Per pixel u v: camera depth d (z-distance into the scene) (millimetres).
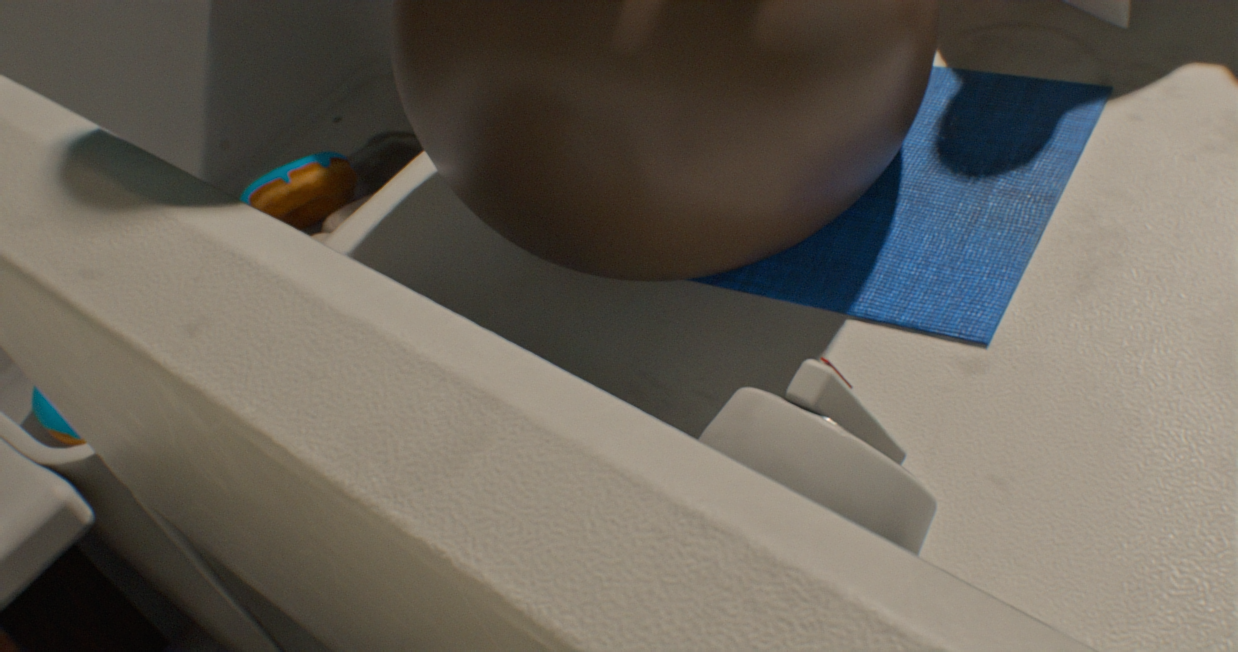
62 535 612
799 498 265
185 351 326
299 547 365
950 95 547
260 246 348
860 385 469
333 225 1102
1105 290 468
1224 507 406
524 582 259
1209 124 504
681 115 438
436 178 600
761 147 447
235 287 337
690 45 433
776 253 505
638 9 435
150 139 1191
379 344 311
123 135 1173
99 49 1137
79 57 1127
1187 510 408
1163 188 490
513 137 456
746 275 513
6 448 631
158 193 374
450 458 284
